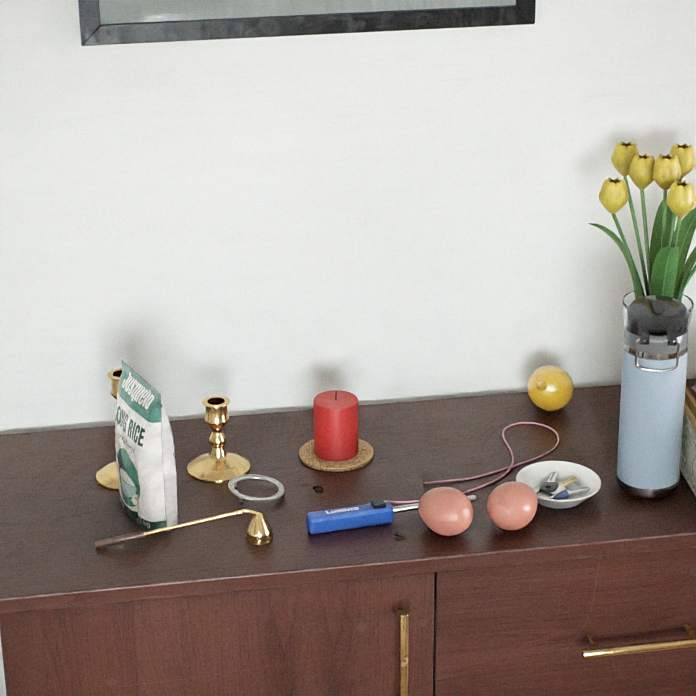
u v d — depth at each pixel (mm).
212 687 2195
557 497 2274
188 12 2309
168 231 2432
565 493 2281
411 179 2463
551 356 2607
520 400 2568
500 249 2527
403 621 2153
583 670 2281
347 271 2500
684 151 2369
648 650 2232
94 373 2494
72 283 2437
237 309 2494
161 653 2164
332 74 2385
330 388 2566
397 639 2214
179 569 2141
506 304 2562
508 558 2181
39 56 2309
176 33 2310
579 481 2314
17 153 2354
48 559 2165
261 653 2188
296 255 2477
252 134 2399
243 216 2442
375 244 2491
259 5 2322
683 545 2218
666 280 2352
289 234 2463
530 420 2508
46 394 2494
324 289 2504
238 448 2435
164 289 2463
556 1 2399
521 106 2449
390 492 2315
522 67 2427
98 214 2405
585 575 2225
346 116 2411
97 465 2391
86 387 2500
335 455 2381
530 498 2201
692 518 2246
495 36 2403
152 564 2152
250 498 2273
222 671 2188
